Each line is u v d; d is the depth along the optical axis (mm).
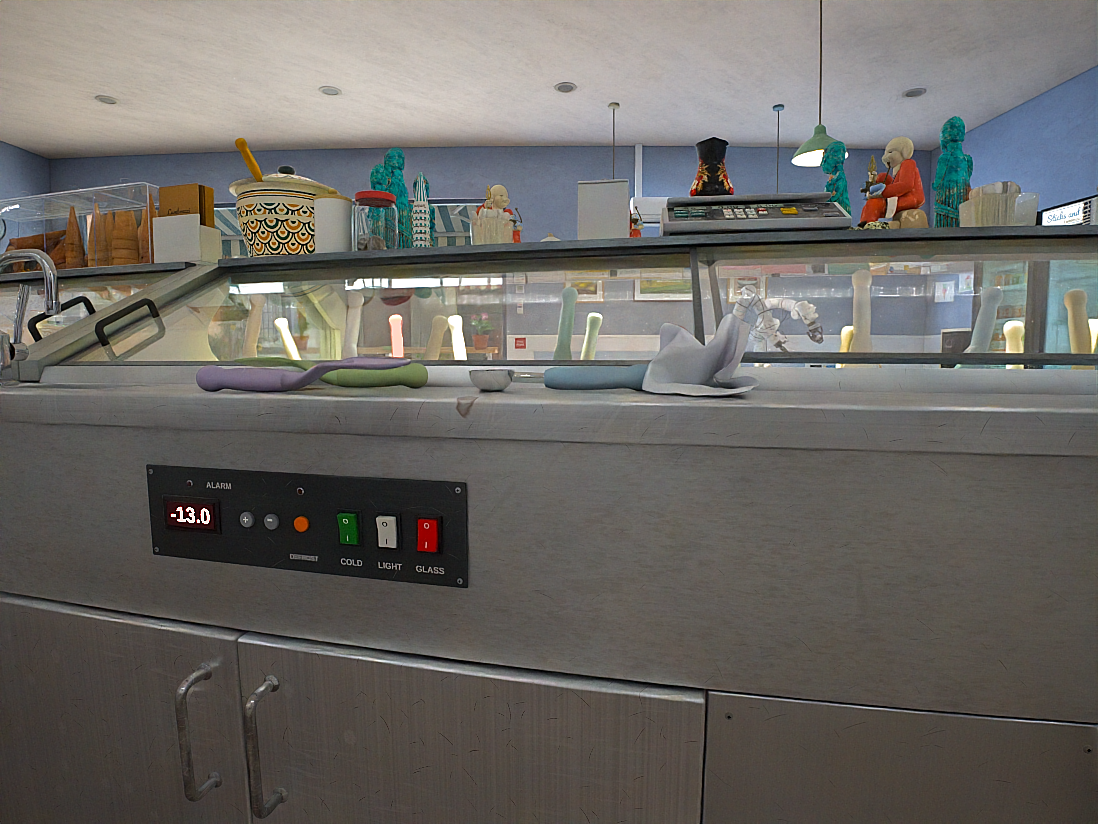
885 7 3558
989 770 488
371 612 613
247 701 598
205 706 659
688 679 542
